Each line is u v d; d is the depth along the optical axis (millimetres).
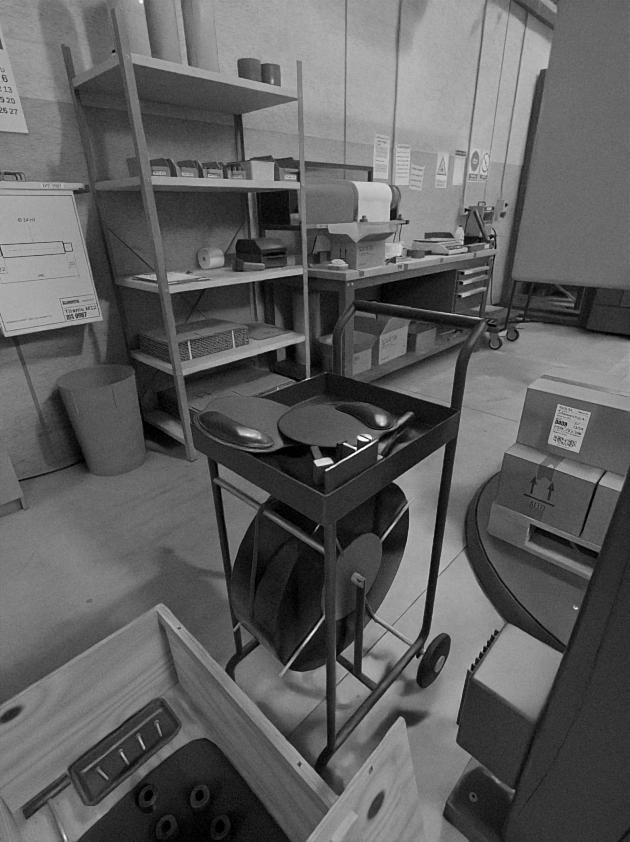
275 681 1259
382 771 733
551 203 584
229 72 2254
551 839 785
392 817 765
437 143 3987
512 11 4224
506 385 3323
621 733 617
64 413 2344
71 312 2050
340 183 2853
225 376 2856
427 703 1196
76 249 1988
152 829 897
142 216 2334
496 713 805
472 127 4280
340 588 986
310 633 950
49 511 2002
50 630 1427
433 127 3878
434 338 3606
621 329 4423
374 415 884
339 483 707
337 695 1220
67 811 934
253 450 770
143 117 2198
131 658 1042
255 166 2157
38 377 2203
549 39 4895
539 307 5440
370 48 3108
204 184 1975
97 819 921
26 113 1871
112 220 2235
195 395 2581
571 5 506
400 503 1092
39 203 1840
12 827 865
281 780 850
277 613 844
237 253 2601
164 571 1654
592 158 539
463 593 1535
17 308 1893
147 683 1103
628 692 589
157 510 1995
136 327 2487
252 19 2446
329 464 700
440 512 1042
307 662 987
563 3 510
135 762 1013
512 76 4568
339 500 670
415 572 1628
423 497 2050
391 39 3224
